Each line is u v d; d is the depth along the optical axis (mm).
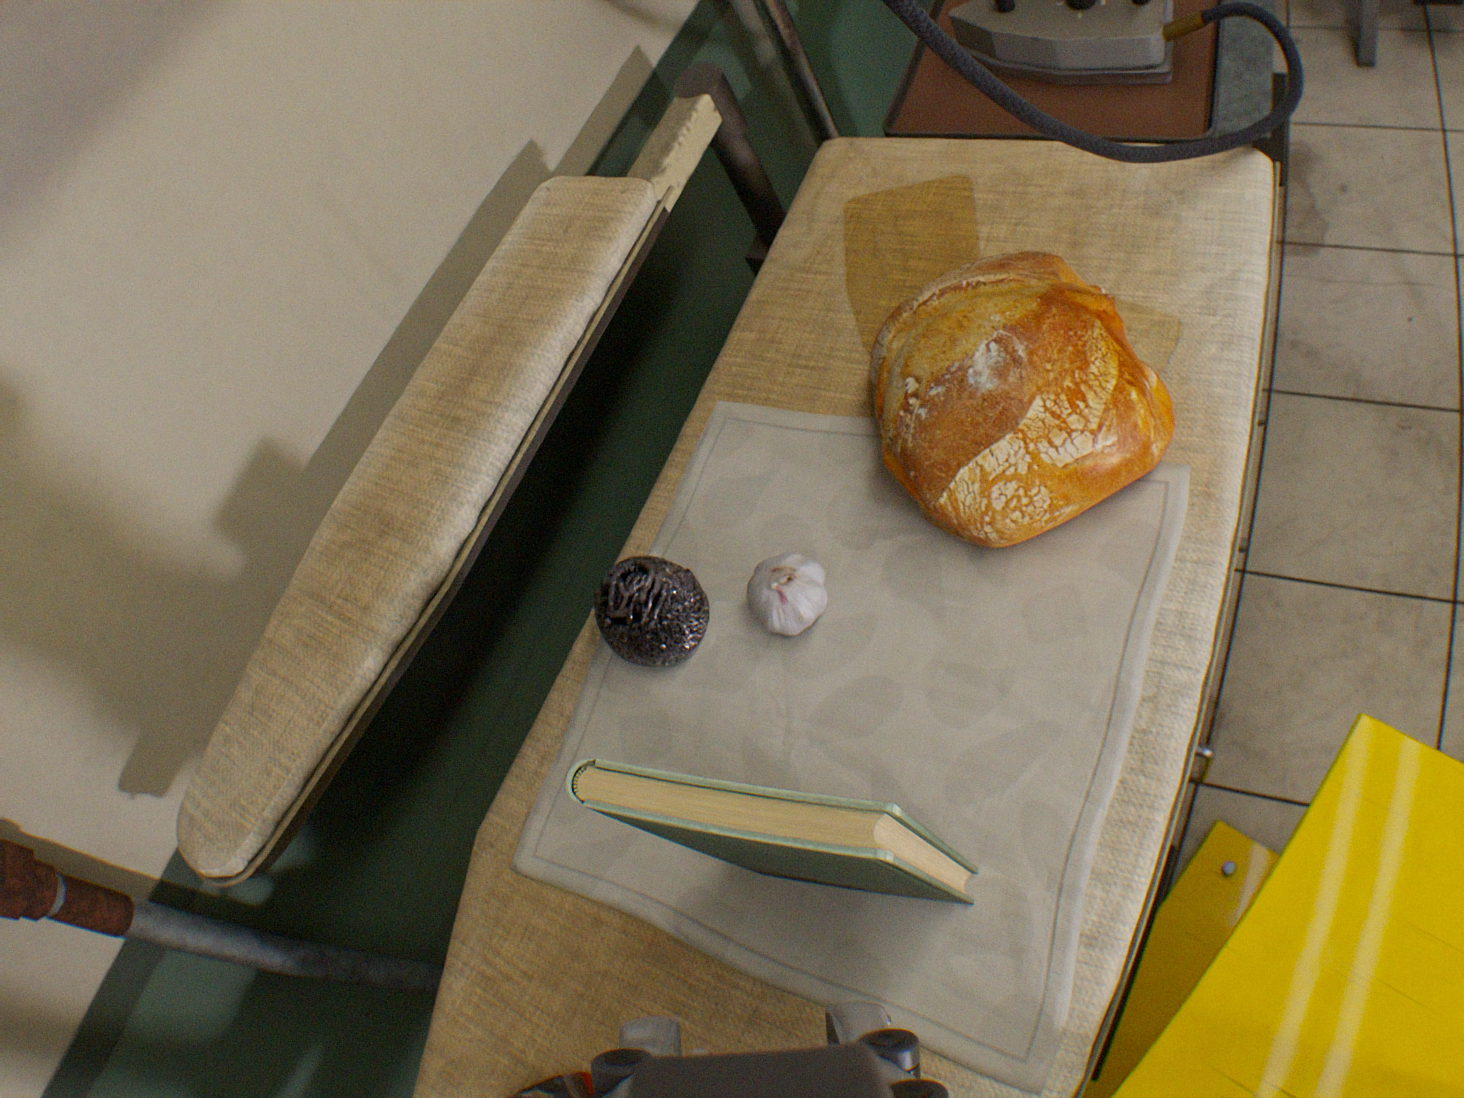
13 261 437
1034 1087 342
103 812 475
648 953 465
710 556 630
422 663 692
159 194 505
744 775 518
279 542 585
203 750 536
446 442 559
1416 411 1266
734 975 440
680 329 946
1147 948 969
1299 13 1910
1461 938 306
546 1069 433
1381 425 1284
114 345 488
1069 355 512
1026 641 503
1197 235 628
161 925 442
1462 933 308
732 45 985
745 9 1001
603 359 850
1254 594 1225
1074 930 388
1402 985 307
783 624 547
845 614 562
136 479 501
